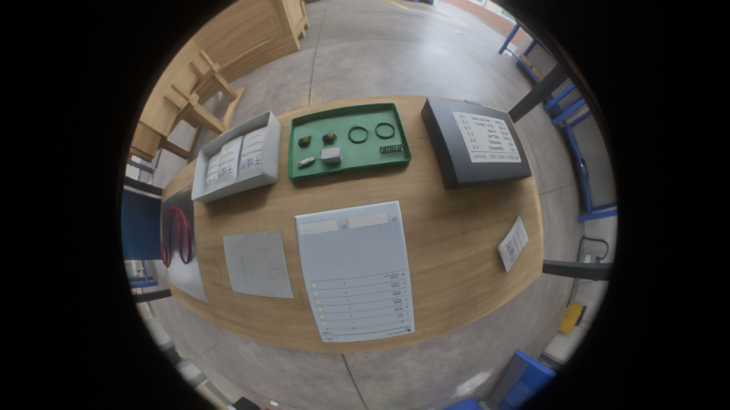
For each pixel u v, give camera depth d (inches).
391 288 10.76
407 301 10.60
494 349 15.52
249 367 14.10
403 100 13.08
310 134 12.30
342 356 16.52
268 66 24.59
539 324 15.19
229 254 10.68
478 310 10.32
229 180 10.44
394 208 11.59
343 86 22.45
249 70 24.28
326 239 11.23
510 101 24.00
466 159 9.97
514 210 11.69
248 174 10.49
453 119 10.48
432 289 10.74
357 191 11.74
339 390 14.60
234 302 10.09
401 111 12.86
